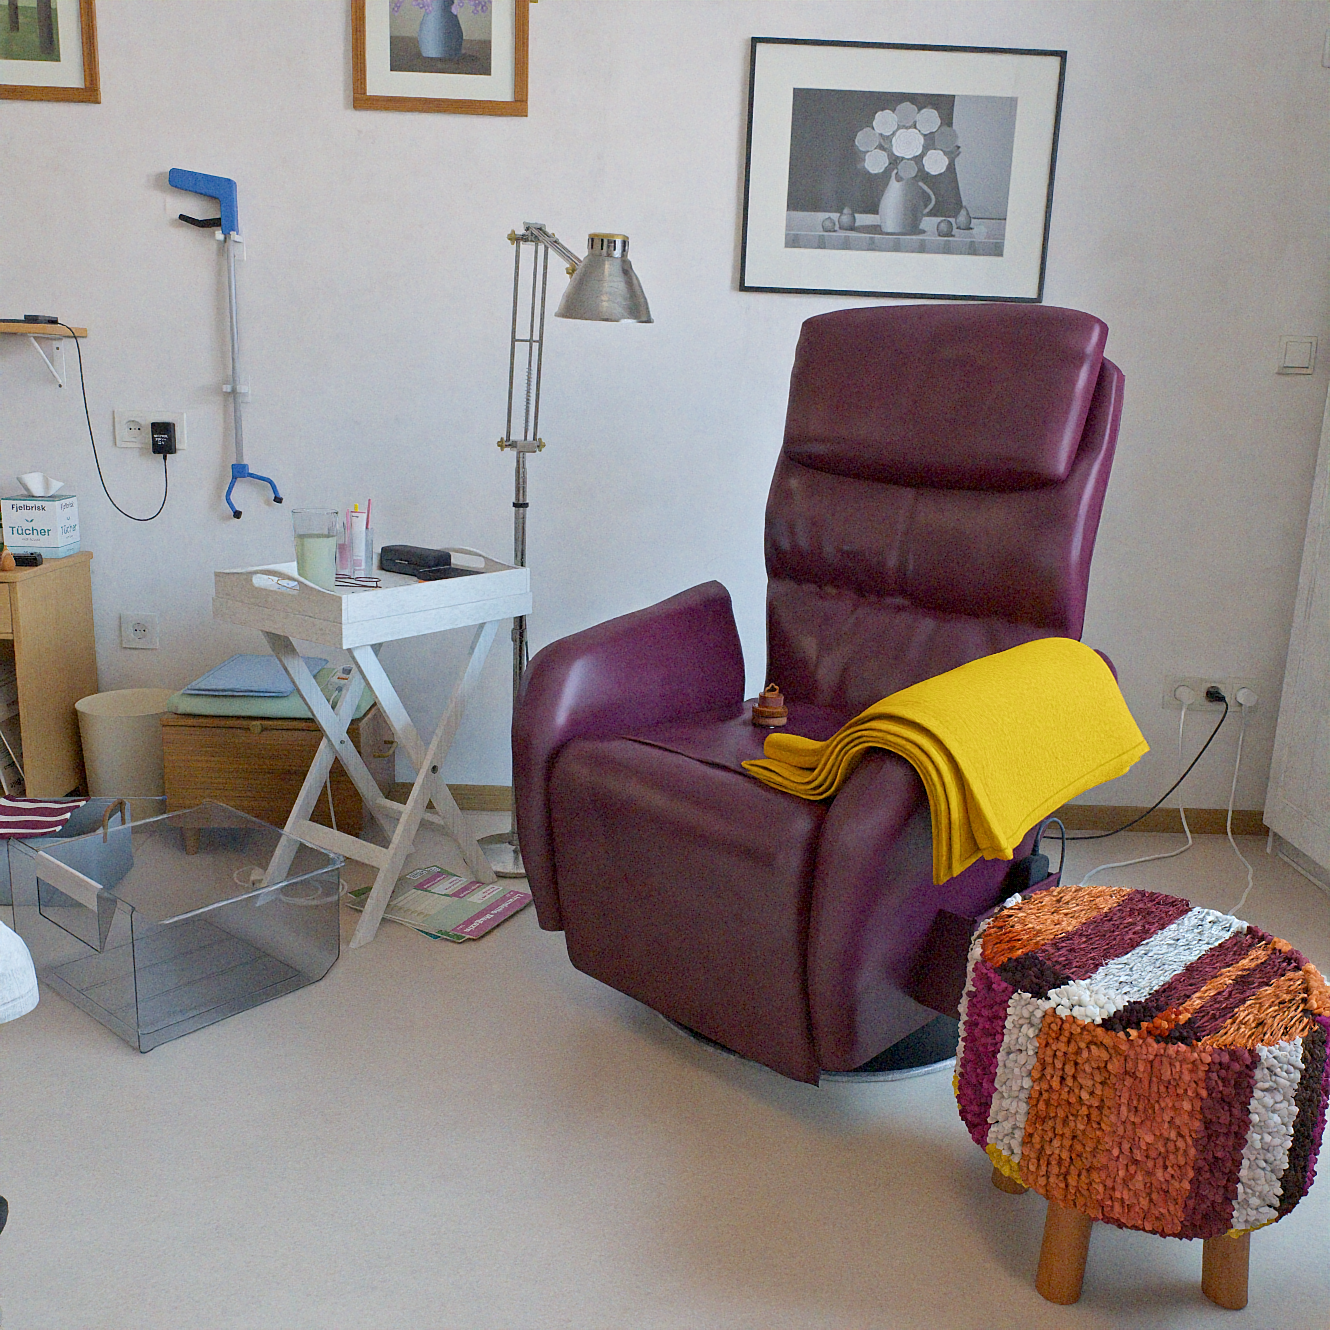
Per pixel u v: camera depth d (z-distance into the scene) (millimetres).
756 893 1617
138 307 2641
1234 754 2889
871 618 2086
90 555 2727
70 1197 1505
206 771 2501
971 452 1929
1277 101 2575
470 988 2053
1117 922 1492
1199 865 2721
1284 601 2810
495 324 2657
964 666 1668
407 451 2714
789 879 1582
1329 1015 1315
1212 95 2571
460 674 2298
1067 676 1677
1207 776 2900
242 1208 1497
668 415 2703
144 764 2628
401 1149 1622
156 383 2676
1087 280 2650
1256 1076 1247
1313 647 2628
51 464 2712
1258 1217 1287
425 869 2523
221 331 2654
